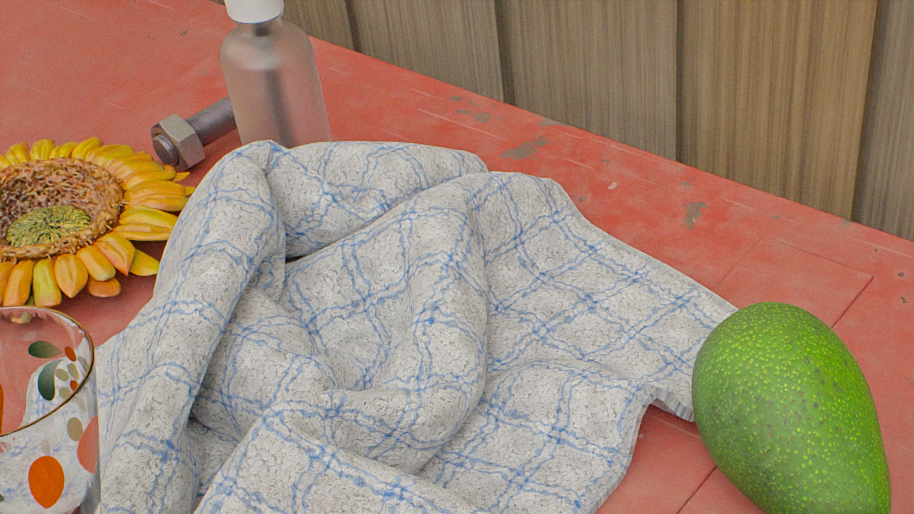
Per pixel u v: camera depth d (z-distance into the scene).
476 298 0.482
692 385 0.450
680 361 0.504
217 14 0.707
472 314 0.476
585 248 0.555
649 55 0.672
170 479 0.426
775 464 0.423
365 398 0.430
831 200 0.665
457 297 0.473
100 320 0.539
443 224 0.490
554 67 0.717
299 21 0.807
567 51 0.705
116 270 0.561
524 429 0.478
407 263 0.492
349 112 0.639
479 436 0.480
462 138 0.621
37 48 0.688
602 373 0.474
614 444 0.465
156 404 0.428
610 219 0.575
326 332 0.508
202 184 0.486
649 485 0.467
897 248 0.555
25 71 0.673
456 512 0.402
